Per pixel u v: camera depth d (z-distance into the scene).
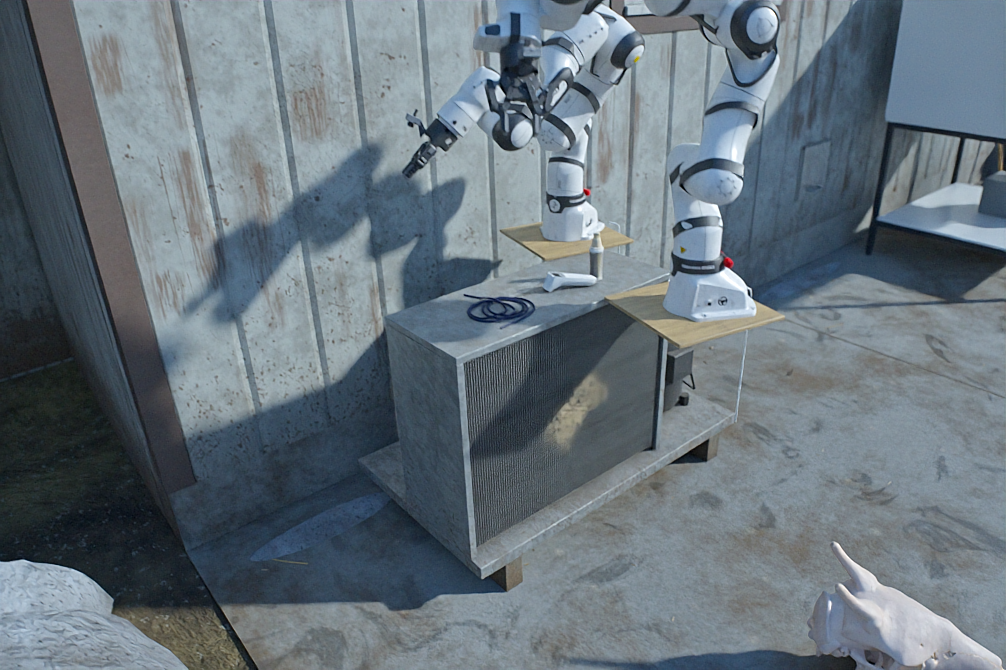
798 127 3.540
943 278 3.805
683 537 2.143
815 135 3.668
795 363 3.048
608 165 2.769
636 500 2.303
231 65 1.788
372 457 2.326
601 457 2.144
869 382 2.885
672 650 1.783
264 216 1.975
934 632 1.528
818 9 3.327
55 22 1.515
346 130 2.044
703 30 1.575
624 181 2.857
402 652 1.809
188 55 1.717
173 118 1.743
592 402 2.024
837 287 3.744
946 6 3.399
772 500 2.273
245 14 1.768
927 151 4.649
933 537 2.085
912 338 3.207
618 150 2.777
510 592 1.978
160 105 1.714
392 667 1.769
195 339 1.963
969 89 3.439
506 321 1.791
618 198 2.867
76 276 2.215
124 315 1.816
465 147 2.323
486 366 1.712
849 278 3.846
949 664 1.534
